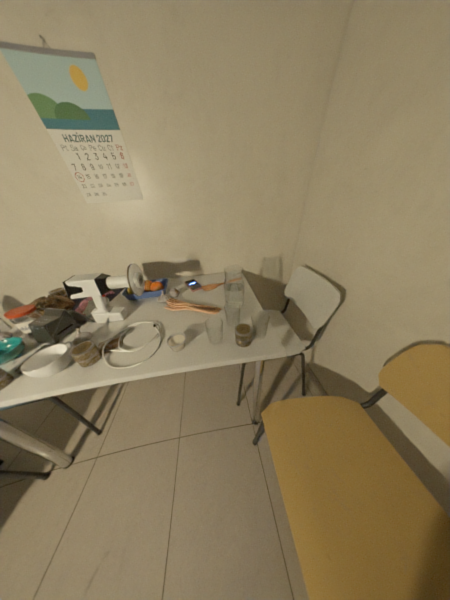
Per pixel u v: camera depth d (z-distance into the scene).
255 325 0.706
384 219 0.622
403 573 0.439
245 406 1.095
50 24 0.671
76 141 0.800
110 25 0.677
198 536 0.738
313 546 0.456
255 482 0.833
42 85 0.724
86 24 0.673
